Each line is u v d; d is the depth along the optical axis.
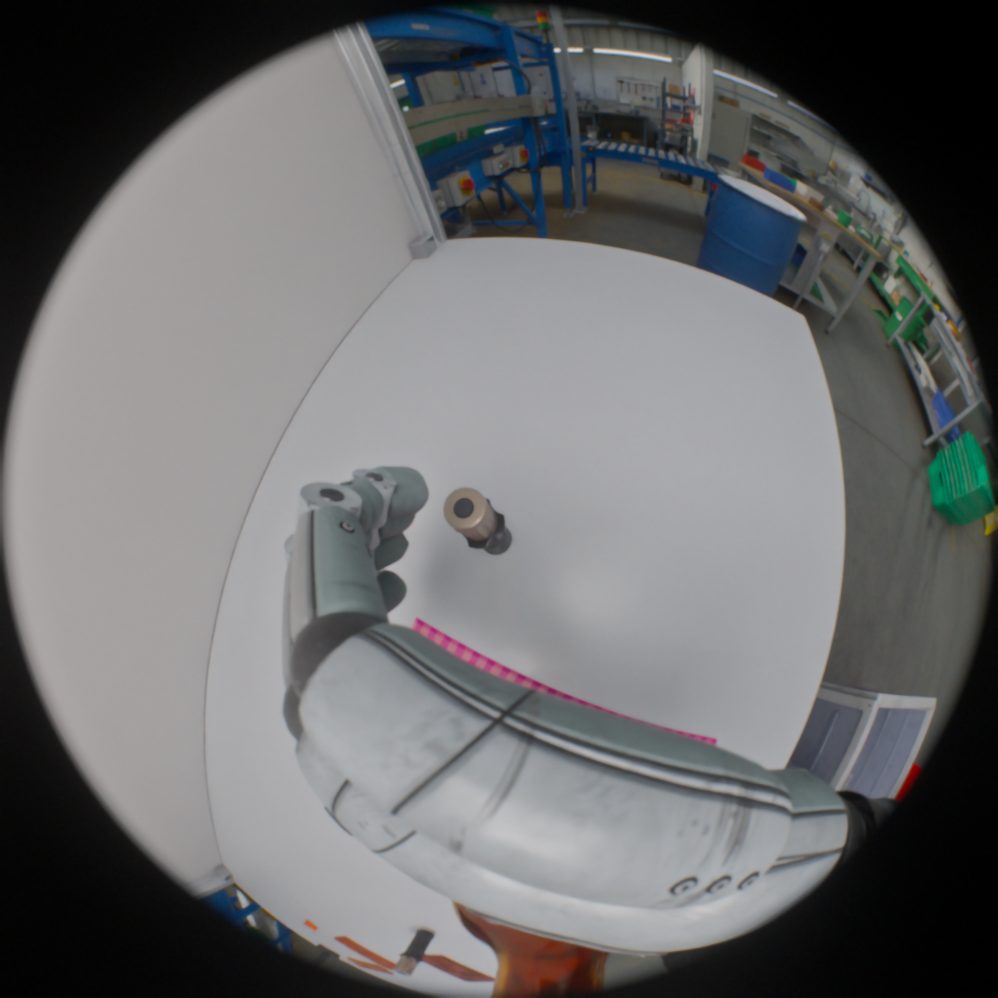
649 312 0.319
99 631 0.106
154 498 0.194
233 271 0.191
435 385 0.333
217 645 0.286
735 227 0.663
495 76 1.407
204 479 0.260
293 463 0.343
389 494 0.091
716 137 1.087
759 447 0.244
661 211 1.627
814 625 0.179
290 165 0.153
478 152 0.632
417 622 0.255
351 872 0.156
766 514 0.225
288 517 0.318
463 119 0.389
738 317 0.298
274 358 0.306
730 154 1.220
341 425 0.343
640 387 0.288
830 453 0.221
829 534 0.199
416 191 0.329
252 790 0.207
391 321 0.393
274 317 0.277
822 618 0.177
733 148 1.101
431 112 0.305
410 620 0.257
